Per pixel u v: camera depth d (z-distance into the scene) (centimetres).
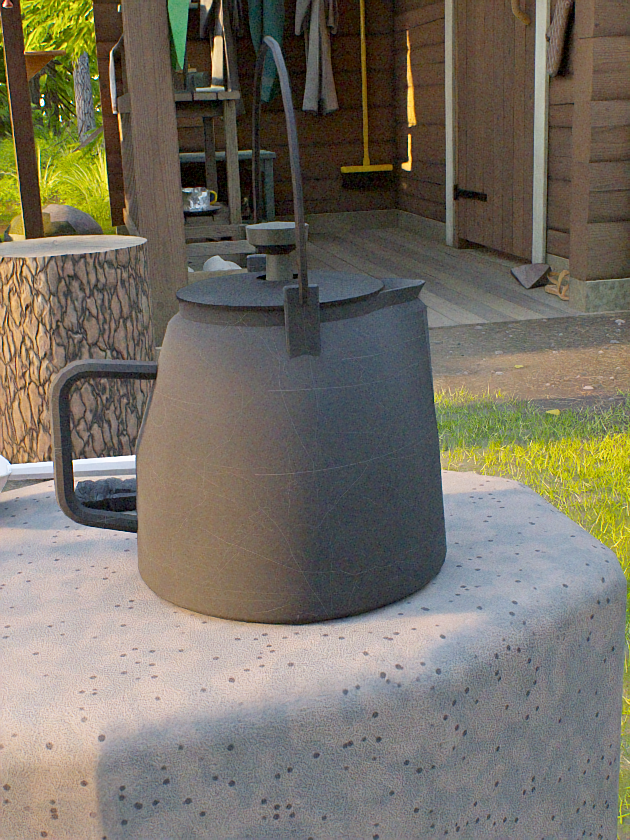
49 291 197.9
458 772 51.8
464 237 493.0
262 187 579.2
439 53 504.1
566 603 56.5
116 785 45.7
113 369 55.4
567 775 58.8
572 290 352.0
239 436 51.4
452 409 245.2
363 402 52.3
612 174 334.2
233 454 51.4
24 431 206.0
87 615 54.8
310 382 51.4
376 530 52.7
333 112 576.5
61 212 599.9
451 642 51.4
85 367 55.1
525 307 357.9
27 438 206.2
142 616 54.4
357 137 582.3
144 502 55.7
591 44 323.6
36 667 49.8
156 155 306.3
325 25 549.5
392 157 588.7
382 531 52.9
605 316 341.1
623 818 104.5
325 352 51.7
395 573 53.8
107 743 45.5
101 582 58.6
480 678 51.7
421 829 51.3
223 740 46.8
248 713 47.3
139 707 46.6
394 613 53.7
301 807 48.9
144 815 46.5
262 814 48.3
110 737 45.6
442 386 265.4
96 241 215.9
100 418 206.6
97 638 52.3
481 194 465.7
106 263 200.9
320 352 51.6
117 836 46.3
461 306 364.1
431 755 50.5
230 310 52.1
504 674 53.0
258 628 52.7
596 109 328.0
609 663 59.8
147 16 296.5
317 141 578.8
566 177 384.4
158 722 46.2
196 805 47.1
